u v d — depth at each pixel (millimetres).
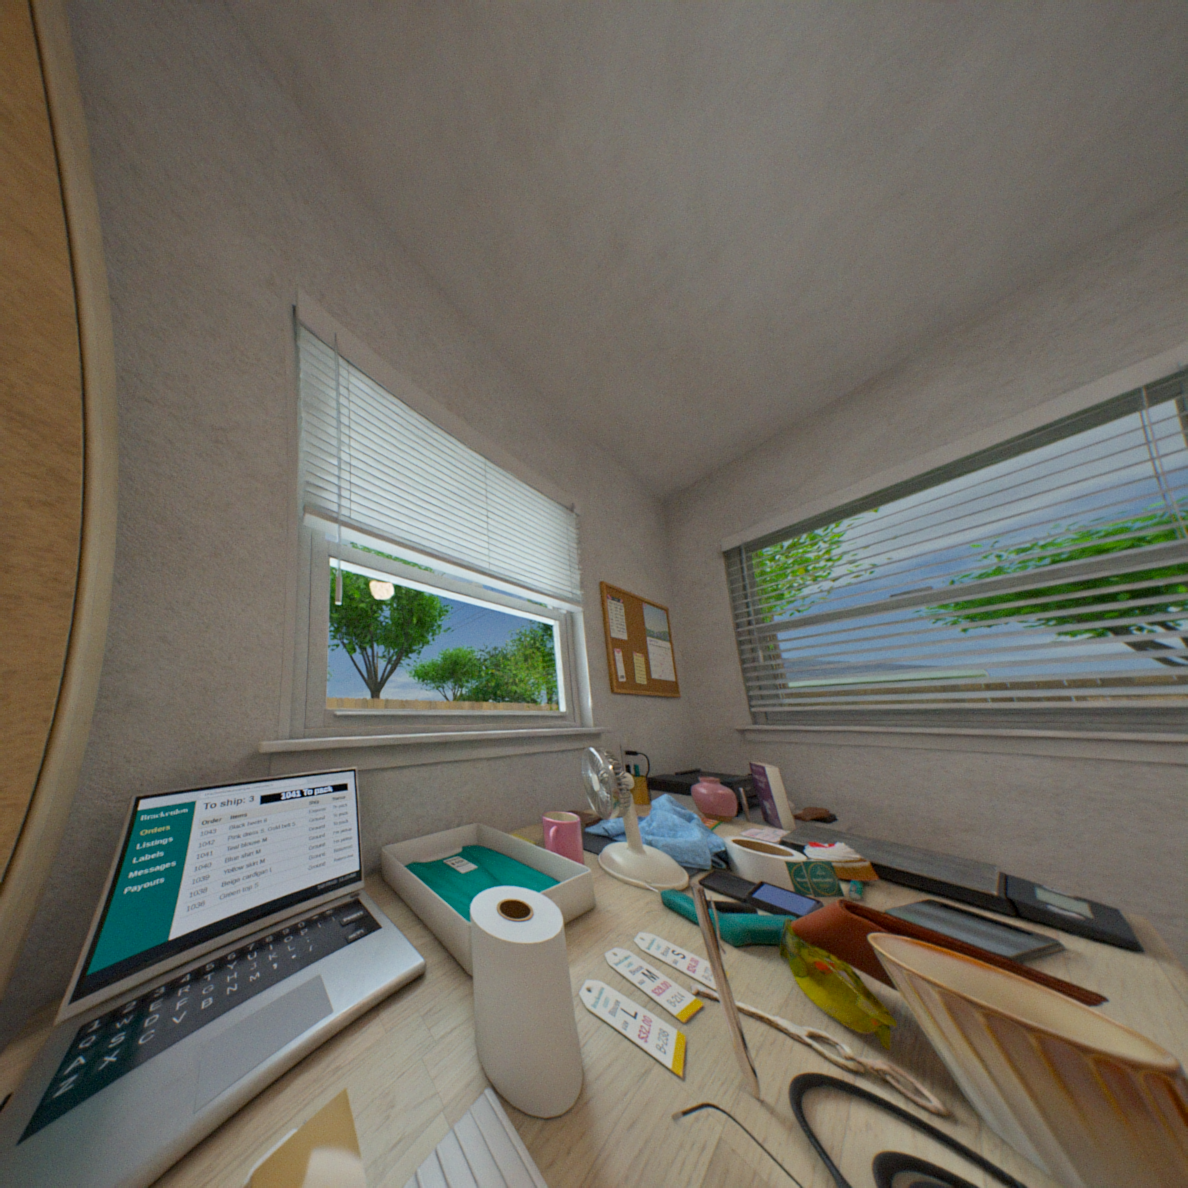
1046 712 1203
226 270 710
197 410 633
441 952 441
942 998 324
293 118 852
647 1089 306
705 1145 282
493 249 1011
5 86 511
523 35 813
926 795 1294
